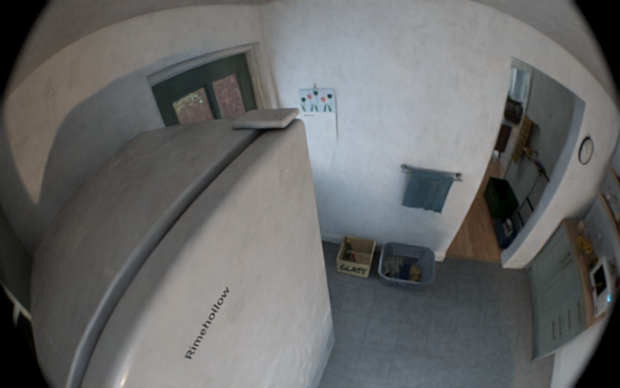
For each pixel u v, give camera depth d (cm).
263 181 23.2
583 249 49.0
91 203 22.7
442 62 85.9
